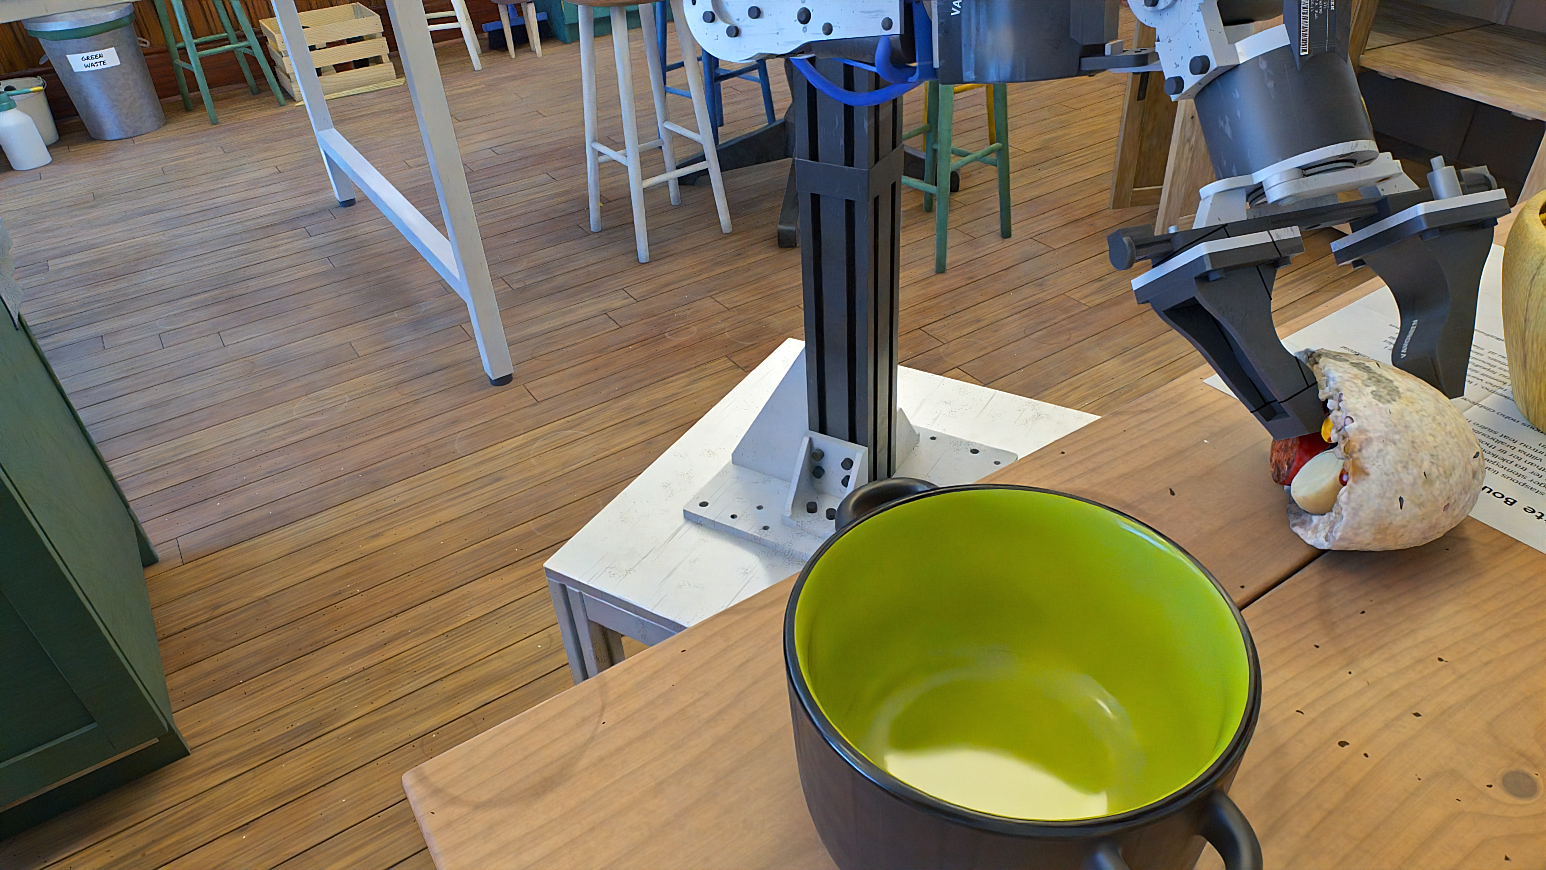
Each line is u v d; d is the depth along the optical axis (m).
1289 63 0.372
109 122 3.454
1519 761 0.295
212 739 1.355
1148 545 0.278
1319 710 0.314
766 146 2.734
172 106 3.783
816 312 0.838
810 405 0.891
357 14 3.969
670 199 2.779
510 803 0.303
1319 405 0.370
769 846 0.287
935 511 0.298
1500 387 0.447
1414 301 0.404
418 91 1.681
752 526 0.912
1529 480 0.395
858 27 0.453
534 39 3.999
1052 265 2.330
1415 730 0.306
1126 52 0.436
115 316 2.392
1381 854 0.274
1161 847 0.218
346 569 1.615
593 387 2.015
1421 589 0.352
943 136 2.169
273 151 3.297
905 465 0.972
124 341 2.287
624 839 0.291
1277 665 0.329
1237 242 0.357
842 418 0.879
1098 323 2.106
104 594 1.191
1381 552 0.368
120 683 1.157
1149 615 0.286
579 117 3.403
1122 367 1.965
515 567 1.597
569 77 3.795
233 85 3.914
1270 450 0.405
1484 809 0.283
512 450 1.856
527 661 1.434
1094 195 2.637
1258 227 0.376
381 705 1.384
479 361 2.124
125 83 3.420
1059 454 0.426
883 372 0.867
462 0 3.987
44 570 1.050
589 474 1.783
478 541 1.653
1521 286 0.392
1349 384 0.358
